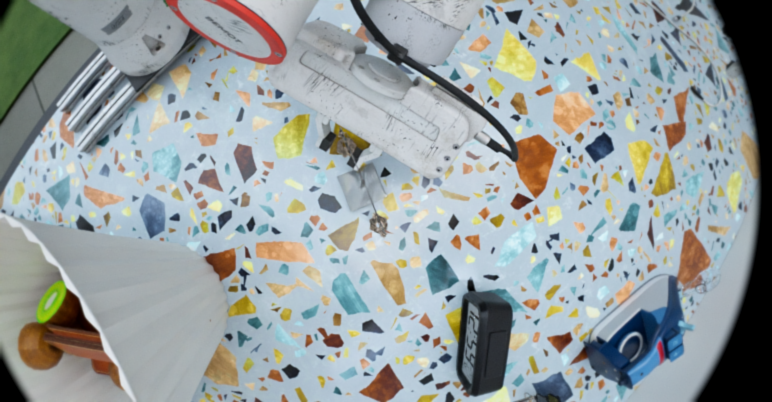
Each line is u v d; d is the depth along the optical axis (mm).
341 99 276
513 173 408
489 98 412
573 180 408
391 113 272
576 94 415
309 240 400
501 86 414
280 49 156
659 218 408
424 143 277
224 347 391
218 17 141
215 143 405
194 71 410
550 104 413
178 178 402
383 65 268
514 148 229
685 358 349
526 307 399
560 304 399
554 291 400
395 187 405
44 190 398
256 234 400
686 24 430
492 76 414
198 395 386
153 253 282
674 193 410
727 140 418
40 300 248
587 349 387
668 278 385
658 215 408
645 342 357
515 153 240
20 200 396
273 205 402
